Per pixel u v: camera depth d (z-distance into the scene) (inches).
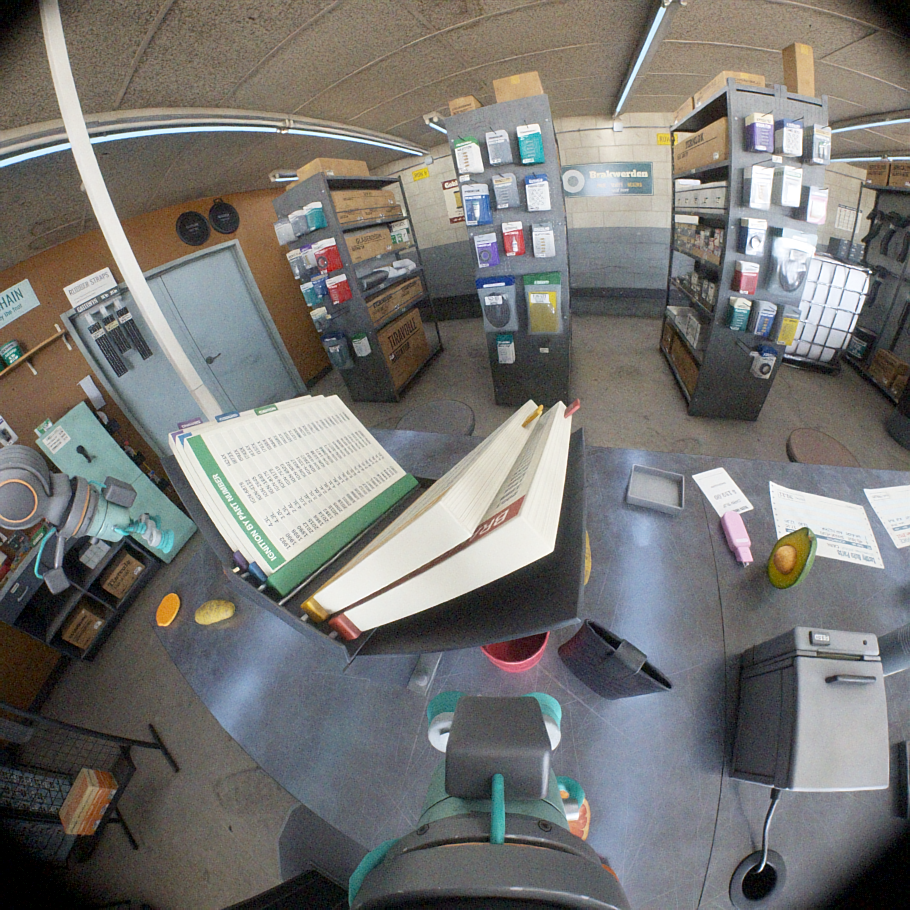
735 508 14.71
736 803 3.86
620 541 15.88
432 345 142.58
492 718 2.86
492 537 5.25
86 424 45.70
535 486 5.97
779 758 3.41
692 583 12.50
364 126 72.26
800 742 3.14
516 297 72.12
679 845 3.53
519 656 12.26
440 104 67.28
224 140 46.18
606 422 80.29
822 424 54.97
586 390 94.41
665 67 37.58
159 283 72.26
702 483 17.03
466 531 5.46
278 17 16.74
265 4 13.30
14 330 29.77
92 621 42.69
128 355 67.24
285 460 14.44
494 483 7.22
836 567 8.95
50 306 38.36
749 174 30.69
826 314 59.70
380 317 98.47
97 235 45.42
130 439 68.31
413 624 7.99
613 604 13.18
